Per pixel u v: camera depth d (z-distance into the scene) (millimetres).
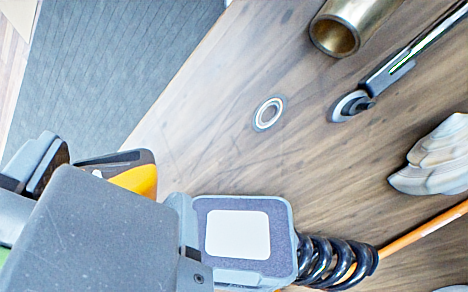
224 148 254
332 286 283
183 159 276
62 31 741
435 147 182
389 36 168
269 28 181
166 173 295
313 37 175
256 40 188
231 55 198
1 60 857
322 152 231
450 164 183
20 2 718
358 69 184
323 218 281
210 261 232
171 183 304
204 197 266
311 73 193
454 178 185
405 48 162
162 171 295
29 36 776
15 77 887
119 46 729
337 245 259
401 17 161
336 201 262
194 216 88
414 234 252
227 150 255
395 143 211
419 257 283
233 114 229
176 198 91
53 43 771
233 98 220
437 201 235
